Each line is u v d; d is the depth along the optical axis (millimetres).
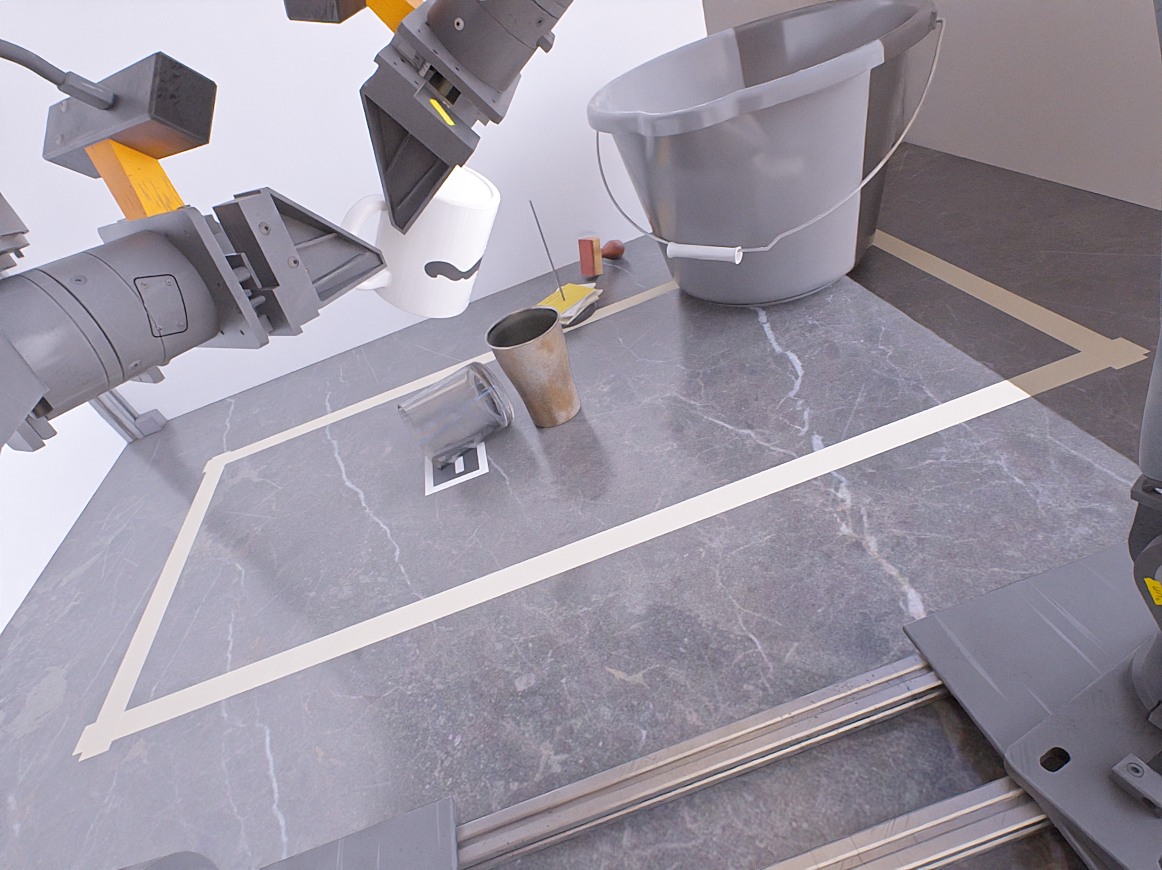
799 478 504
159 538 733
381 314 977
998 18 726
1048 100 704
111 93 283
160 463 888
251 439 859
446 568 548
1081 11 633
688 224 661
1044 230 666
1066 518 408
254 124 801
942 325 597
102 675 578
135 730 513
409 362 894
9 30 703
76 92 275
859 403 550
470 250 462
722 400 611
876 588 411
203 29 738
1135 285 558
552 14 364
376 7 370
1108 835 257
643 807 347
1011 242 668
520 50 375
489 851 340
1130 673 295
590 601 474
